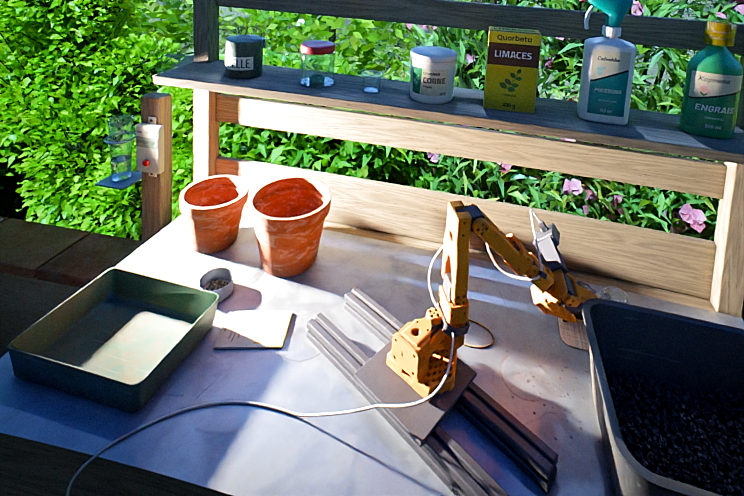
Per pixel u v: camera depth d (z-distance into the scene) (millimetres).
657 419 677
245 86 972
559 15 961
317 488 609
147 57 2158
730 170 915
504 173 1557
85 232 1594
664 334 744
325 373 754
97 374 688
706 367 734
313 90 968
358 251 1041
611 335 758
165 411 693
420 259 1025
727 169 927
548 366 789
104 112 2044
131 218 2031
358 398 718
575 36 959
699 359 736
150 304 868
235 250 1027
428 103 923
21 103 1902
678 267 972
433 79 912
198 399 710
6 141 1960
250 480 615
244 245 1044
